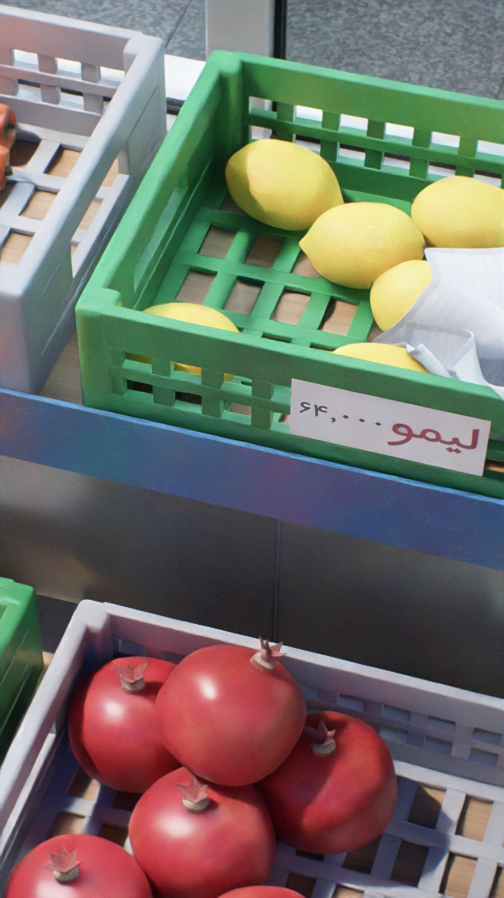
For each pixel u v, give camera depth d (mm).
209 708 1221
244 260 1304
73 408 1207
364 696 1310
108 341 1160
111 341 1159
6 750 1367
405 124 1291
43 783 1327
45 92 1362
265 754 1235
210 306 1276
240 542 1776
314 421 1160
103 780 1312
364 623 1815
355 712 1328
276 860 1308
